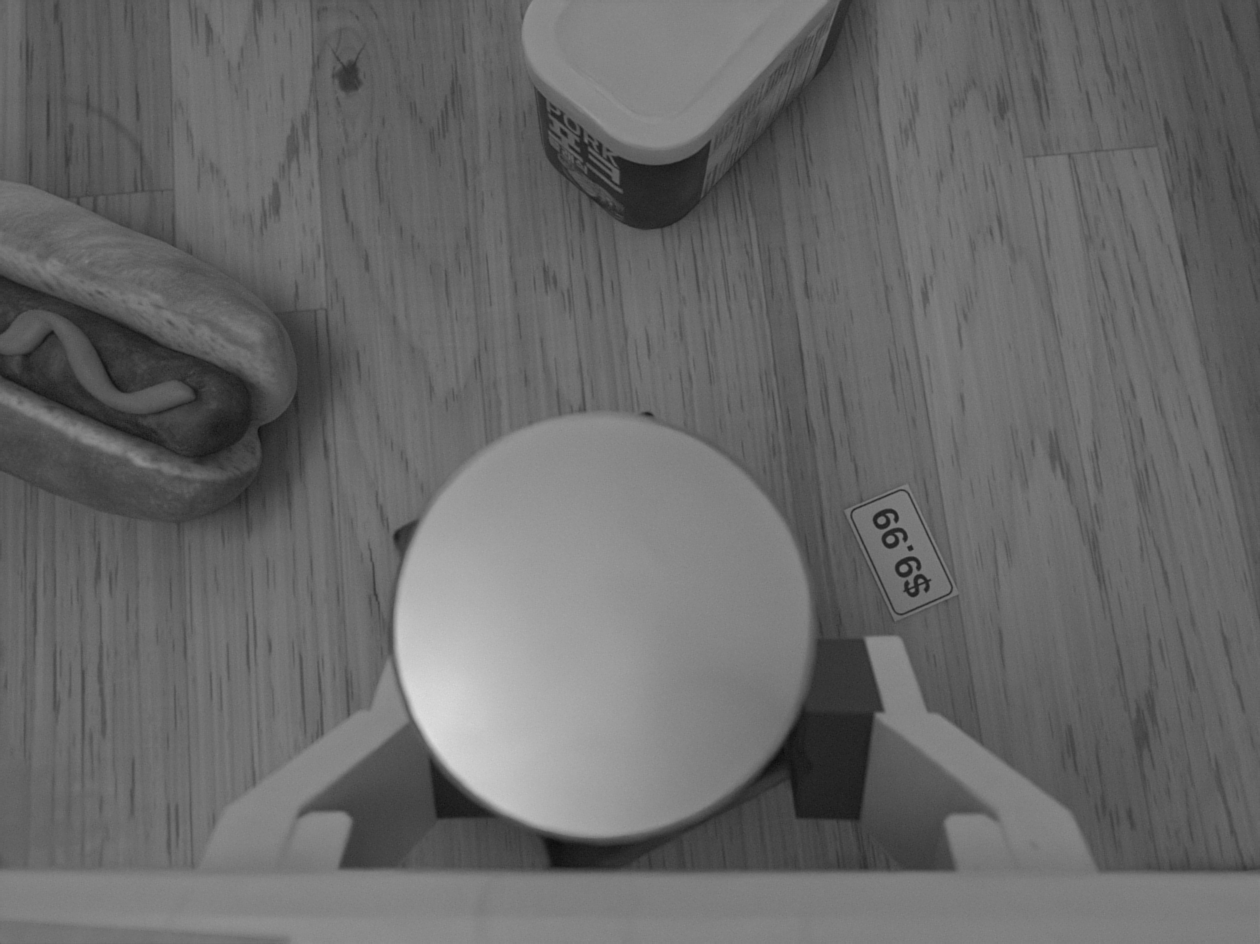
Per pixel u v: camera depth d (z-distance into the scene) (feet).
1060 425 0.956
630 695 0.320
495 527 0.328
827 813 0.439
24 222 0.803
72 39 0.990
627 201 0.925
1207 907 0.298
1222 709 0.912
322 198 0.970
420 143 0.984
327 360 0.941
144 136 0.975
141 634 0.889
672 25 0.836
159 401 0.757
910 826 0.408
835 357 0.960
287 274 0.955
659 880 0.307
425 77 0.997
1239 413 0.964
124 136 0.974
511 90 0.998
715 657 0.323
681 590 0.326
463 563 0.325
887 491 0.938
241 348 0.794
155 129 0.976
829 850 0.877
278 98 0.987
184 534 0.907
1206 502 0.947
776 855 0.875
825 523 0.930
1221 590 0.932
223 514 0.911
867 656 0.444
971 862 0.342
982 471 0.945
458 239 0.967
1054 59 1.026
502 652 0.321
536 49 0.828
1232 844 0.891
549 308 0.958
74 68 0.985
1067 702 0.908
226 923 0.290
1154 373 0.969
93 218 0.840
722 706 0.320
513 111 0.994
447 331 0.950
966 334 0.969
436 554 0.325
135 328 0.818
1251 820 0.895
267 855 0.343
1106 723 0.906
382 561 0.909
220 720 0.878
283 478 0.919
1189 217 1.000
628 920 0.292
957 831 0.354
